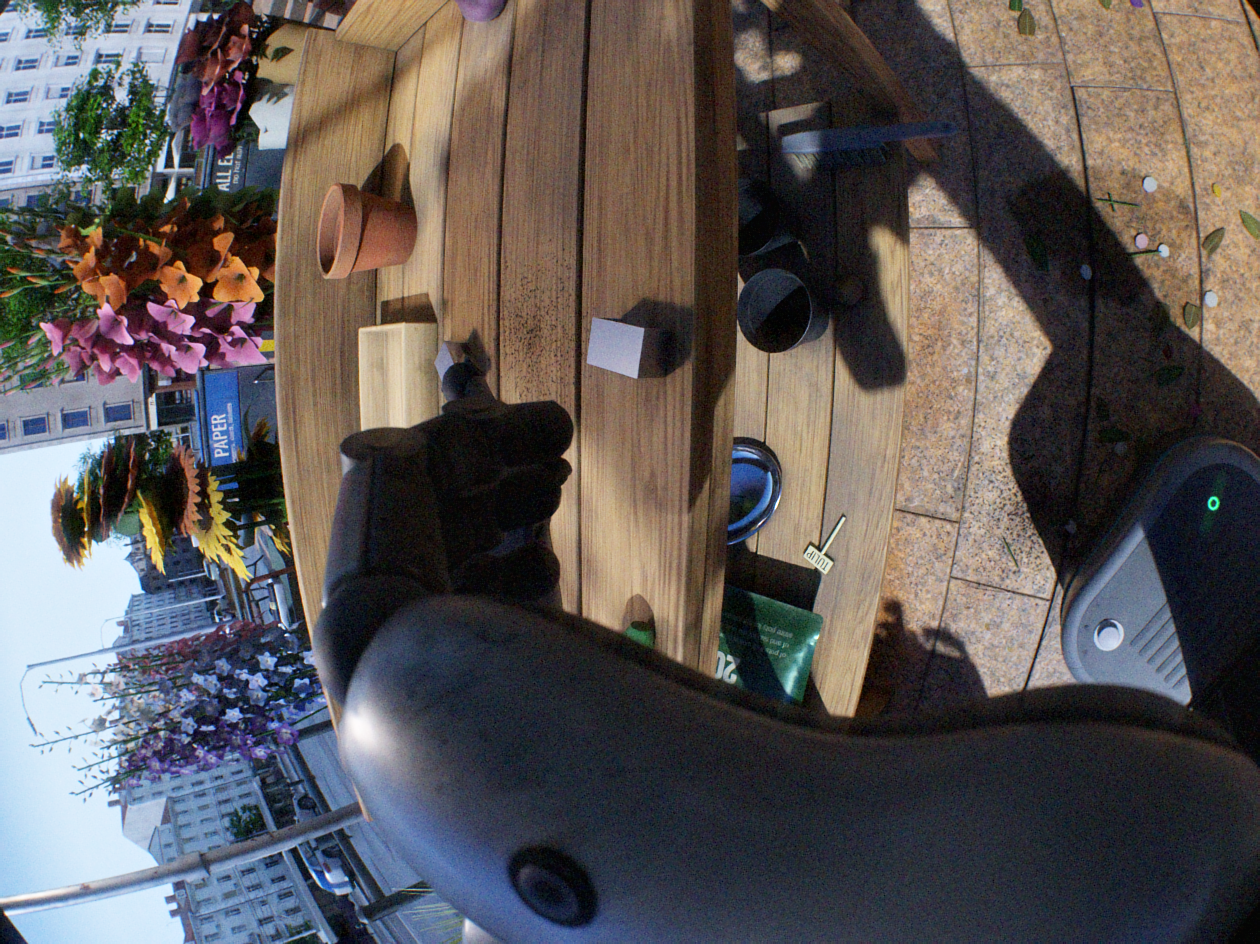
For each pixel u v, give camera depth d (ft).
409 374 1.740
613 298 1.197
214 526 2.008
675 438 1.129
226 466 2.213
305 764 5.109
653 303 1.119
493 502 0.427
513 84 1.357
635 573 1.265
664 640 1.229
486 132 1.472
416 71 1.798
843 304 2.578
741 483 3.170
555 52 1.217
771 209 2.745
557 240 1.302
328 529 2.171
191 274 1.742
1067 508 2.490
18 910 0.885
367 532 0.219
